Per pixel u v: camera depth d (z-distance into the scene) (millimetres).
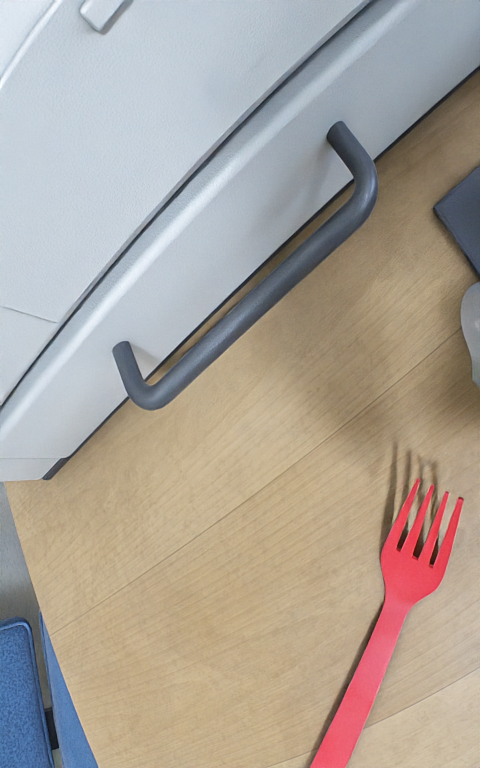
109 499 253
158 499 236
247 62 114
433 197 180
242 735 199
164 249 157
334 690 181
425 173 182
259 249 190
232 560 212
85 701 251
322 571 190
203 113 121
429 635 164
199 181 148
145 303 177
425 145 183
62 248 133
